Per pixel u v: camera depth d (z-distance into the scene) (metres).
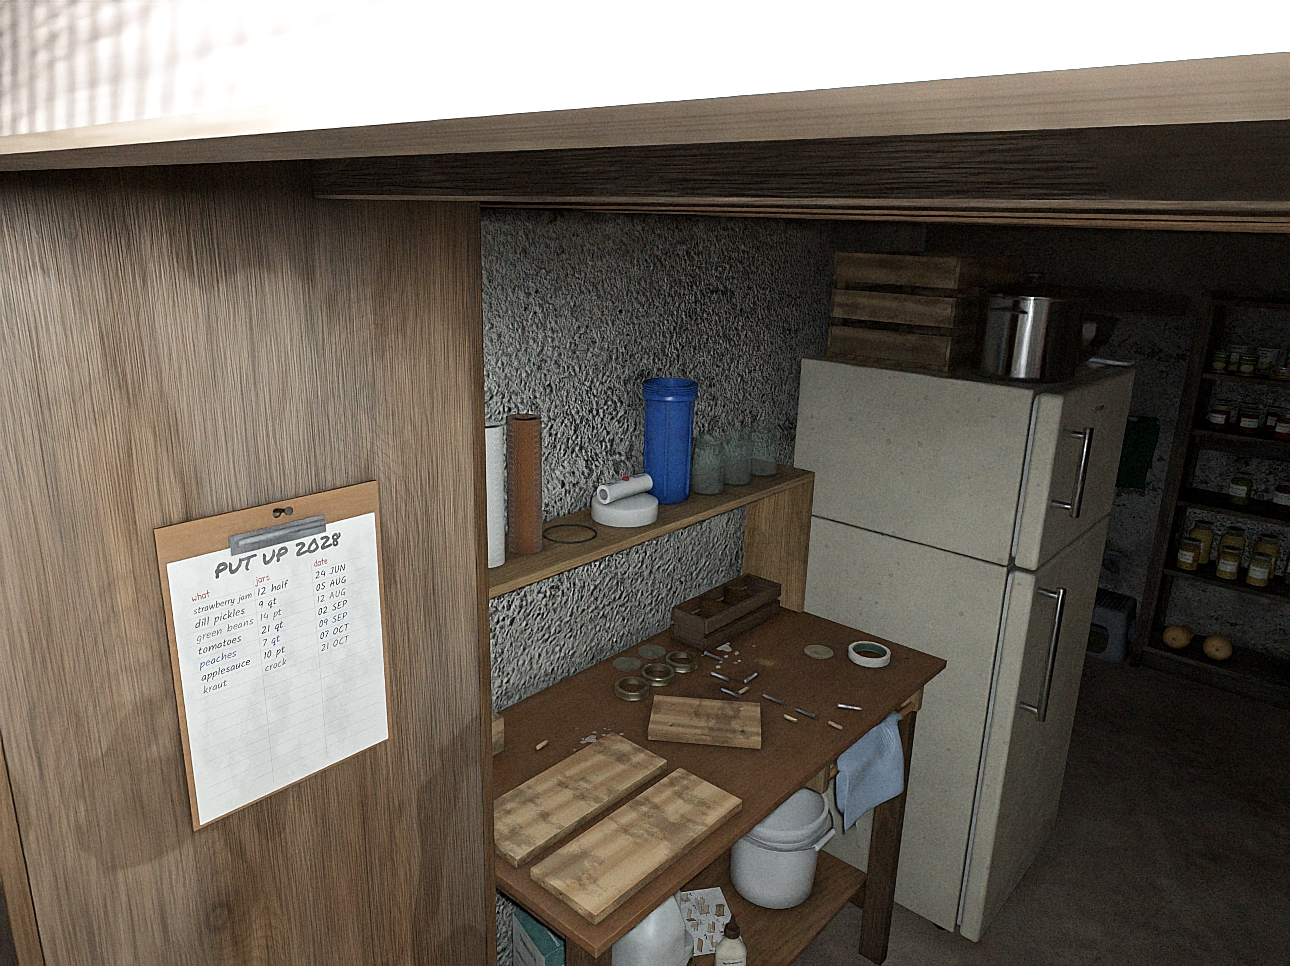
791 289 2.376
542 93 0.084
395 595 1.028
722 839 1.473
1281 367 3.649
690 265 2.037
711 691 1.935
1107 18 0.052
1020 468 2.027
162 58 0.131
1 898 0.791
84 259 0.727
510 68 0.084
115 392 0.764
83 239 0.724
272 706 0.929
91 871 0.830
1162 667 3.888
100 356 0.750
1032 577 2.058
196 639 0.854
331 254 0.887
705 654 2.089
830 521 2.387
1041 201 0.432
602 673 1.999
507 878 1.374
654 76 0.075
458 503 1.071
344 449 0.941
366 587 0.987
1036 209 0.824
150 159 0.201
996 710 2.174
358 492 0.957
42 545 0.746
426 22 0.091
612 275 1.856
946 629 2.221
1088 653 4.030
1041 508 2.012
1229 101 0.068
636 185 0.594
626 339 1.928
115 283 0.748
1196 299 3.802
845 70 0.065
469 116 0.094
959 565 2.167
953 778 2.286
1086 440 1.954
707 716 1.802
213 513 0.849
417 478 1.018
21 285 0.699
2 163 0.245
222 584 0.862
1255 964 2.346
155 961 0.896
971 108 0.076
